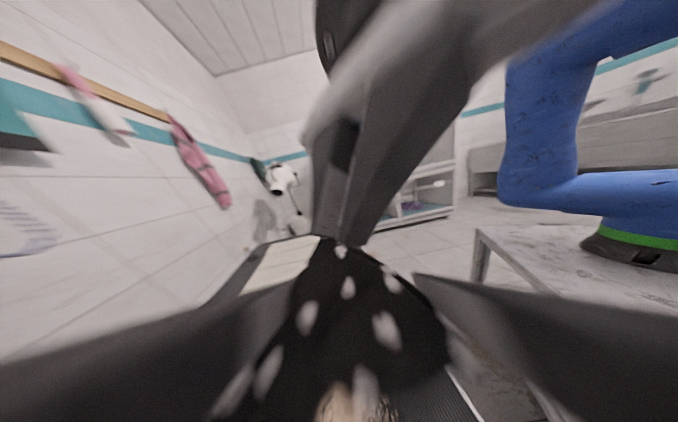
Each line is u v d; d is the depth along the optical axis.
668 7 0.171
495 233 0.491
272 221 1.414
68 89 0.399
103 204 0.380
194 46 1.099
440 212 1.508
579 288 0.277
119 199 0.414
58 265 0.290
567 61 0.240
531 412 0.397
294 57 1.387
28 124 0.289
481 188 1.913
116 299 0.342
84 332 0.289
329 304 0.056
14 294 0.243
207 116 1.016
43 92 0.355
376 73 0.057
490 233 0.498
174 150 0.651
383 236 1.537
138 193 0.462
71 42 0.445
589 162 1.080
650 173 0.266
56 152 0.315
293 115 1.583
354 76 0.060
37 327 0.251
